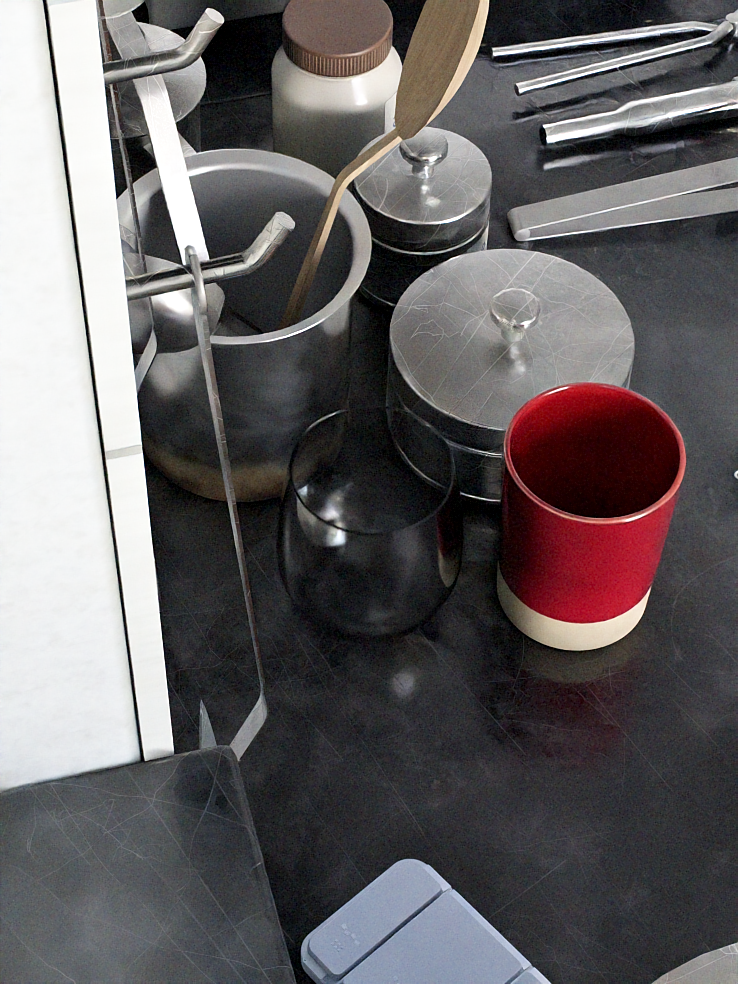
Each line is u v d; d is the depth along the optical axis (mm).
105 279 335
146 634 416
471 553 1053
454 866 945
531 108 1258
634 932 926
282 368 989
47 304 336
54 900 428
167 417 1029
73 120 308
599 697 1001
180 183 1011
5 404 352
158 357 995
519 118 1253
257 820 957
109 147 314
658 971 915
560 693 1002
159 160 1003
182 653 1013
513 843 952
